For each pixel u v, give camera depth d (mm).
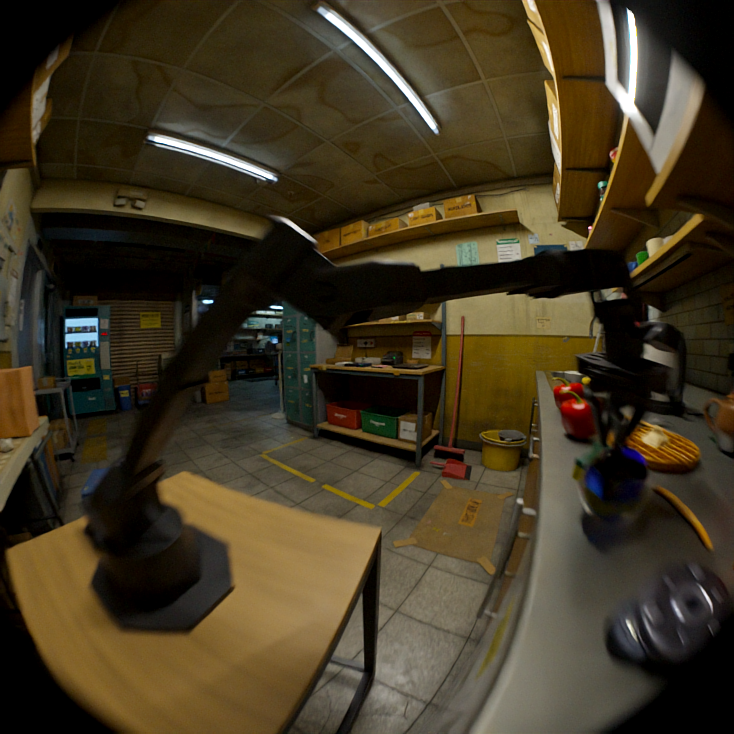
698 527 67
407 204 2410
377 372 2173
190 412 3515
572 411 347
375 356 2854
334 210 2668
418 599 765
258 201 2297
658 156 123
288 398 3140
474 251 2107
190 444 2301
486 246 2036
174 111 833
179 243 2518
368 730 212
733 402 121
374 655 375
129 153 1017
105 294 3176
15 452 279
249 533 324
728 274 170
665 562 68
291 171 1849
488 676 120
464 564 933
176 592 168
